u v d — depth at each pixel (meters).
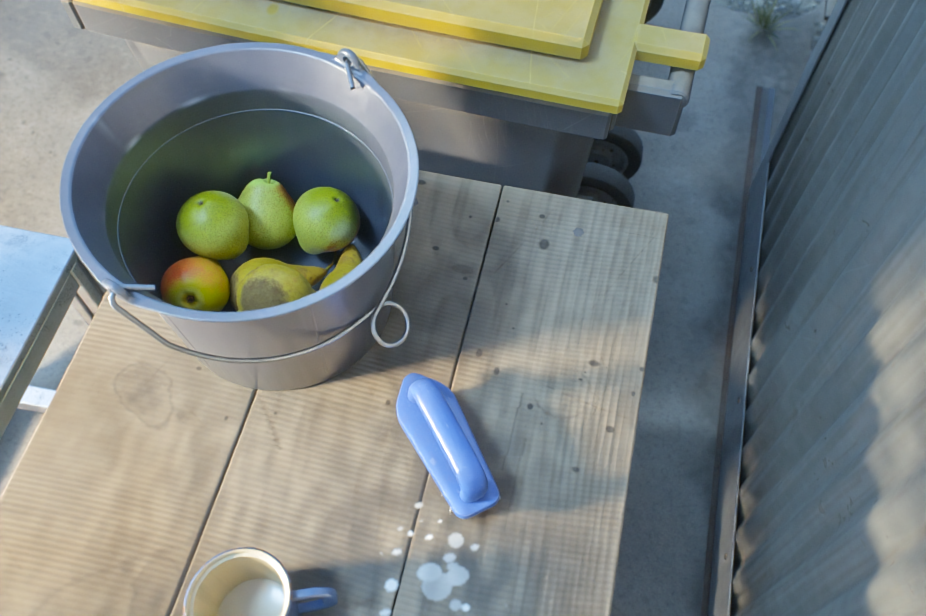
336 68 0.912
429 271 1.066
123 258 0.884
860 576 1.052
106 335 1.026
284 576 0.817
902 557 0.937
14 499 0.938
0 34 2.412
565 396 0.988
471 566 0.902
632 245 1.081
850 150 1.391
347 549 0.910
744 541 1.562
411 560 0.905
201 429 0.972
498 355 1.012
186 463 0.954
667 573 1.754
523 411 0.980
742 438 1.686
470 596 0.888
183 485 0.943
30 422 1.906
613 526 0.921
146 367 1.007
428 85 1.061
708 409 1.913
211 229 0.957
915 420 0.942
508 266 1.068
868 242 1.203
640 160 2.077
